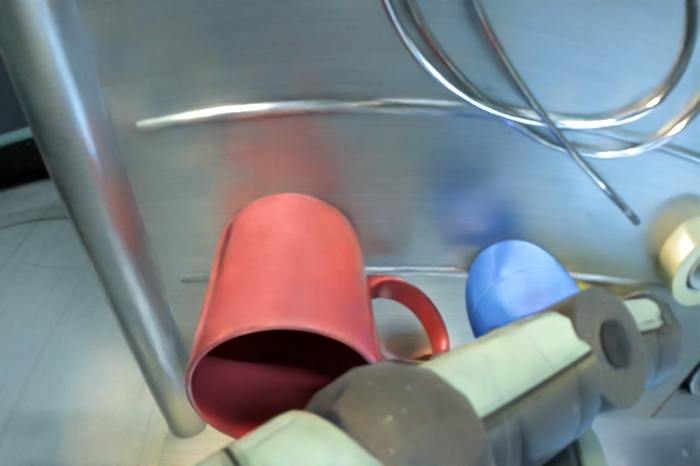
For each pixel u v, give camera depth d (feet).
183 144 0.567
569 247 0.609
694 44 0.248
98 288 1.953
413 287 0.658
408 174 0.567
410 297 0.669
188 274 0.772
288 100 0.501
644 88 0.353
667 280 0.562
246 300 0.465
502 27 0.364
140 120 0.538
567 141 0.441
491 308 0.538
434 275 0.712
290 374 0.716
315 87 0.481
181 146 0.569
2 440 1.444
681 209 0.478
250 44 0.442
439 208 0.604
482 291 0.561
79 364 1.634
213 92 0.500
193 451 1.117
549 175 0.516
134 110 0.525
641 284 0.622
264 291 0.464
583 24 0.320
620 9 0.277
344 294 0.481
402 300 0.686
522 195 0.555
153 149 0.575
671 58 0.294
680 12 0.227
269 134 0.545
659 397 0.883
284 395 0.689
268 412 0.667
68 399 1.523
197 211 0.661
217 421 0.606
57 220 2.562
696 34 0.233
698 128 0.355
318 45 0.434
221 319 0.470
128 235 0.658
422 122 0.498
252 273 0.494
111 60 0.464
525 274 0.503
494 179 0.545
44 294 2.004
